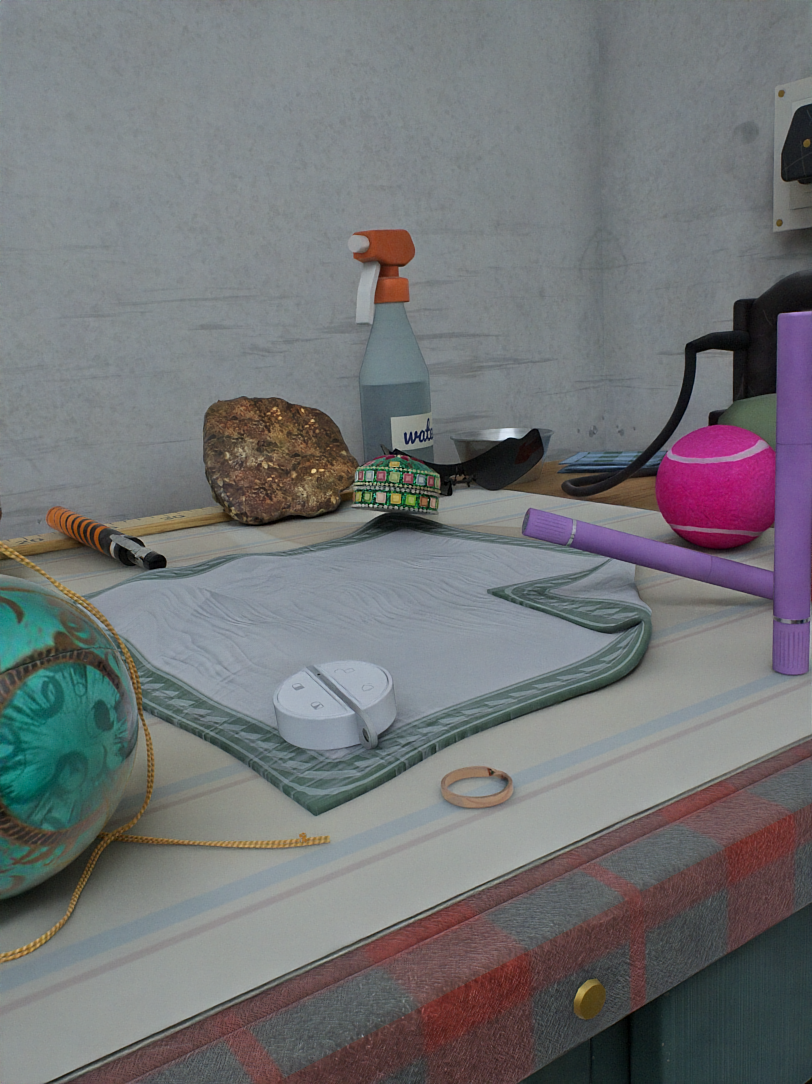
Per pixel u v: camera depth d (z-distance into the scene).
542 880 0.223
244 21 0.769
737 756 0.274
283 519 0.697
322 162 0.824
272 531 0.654
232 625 0.400
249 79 0.778
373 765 0.277
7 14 0.674
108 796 0.216
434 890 0.217
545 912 0.210
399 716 0.314
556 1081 0.277
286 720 0.293
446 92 0.884
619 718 0.306
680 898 0.223
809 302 0.657
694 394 0.949
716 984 0.286
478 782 0.268
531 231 0.961
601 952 0.210
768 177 0.845
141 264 0.749
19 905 0.221
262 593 0.484
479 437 0.918
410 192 0.876
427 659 0.370
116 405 0.752
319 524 0.669
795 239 0.834
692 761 0.272
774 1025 0.307
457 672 0.353
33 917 0.216
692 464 0.498
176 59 0.743
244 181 0.787
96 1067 0.171
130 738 0.223
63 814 0.204
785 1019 0.310
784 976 0.306
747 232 0.871
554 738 0.294
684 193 0.921
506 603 0.440
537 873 0.225
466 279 0.924
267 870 0.229
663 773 0.266
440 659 0.369
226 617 0.422
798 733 0.286
